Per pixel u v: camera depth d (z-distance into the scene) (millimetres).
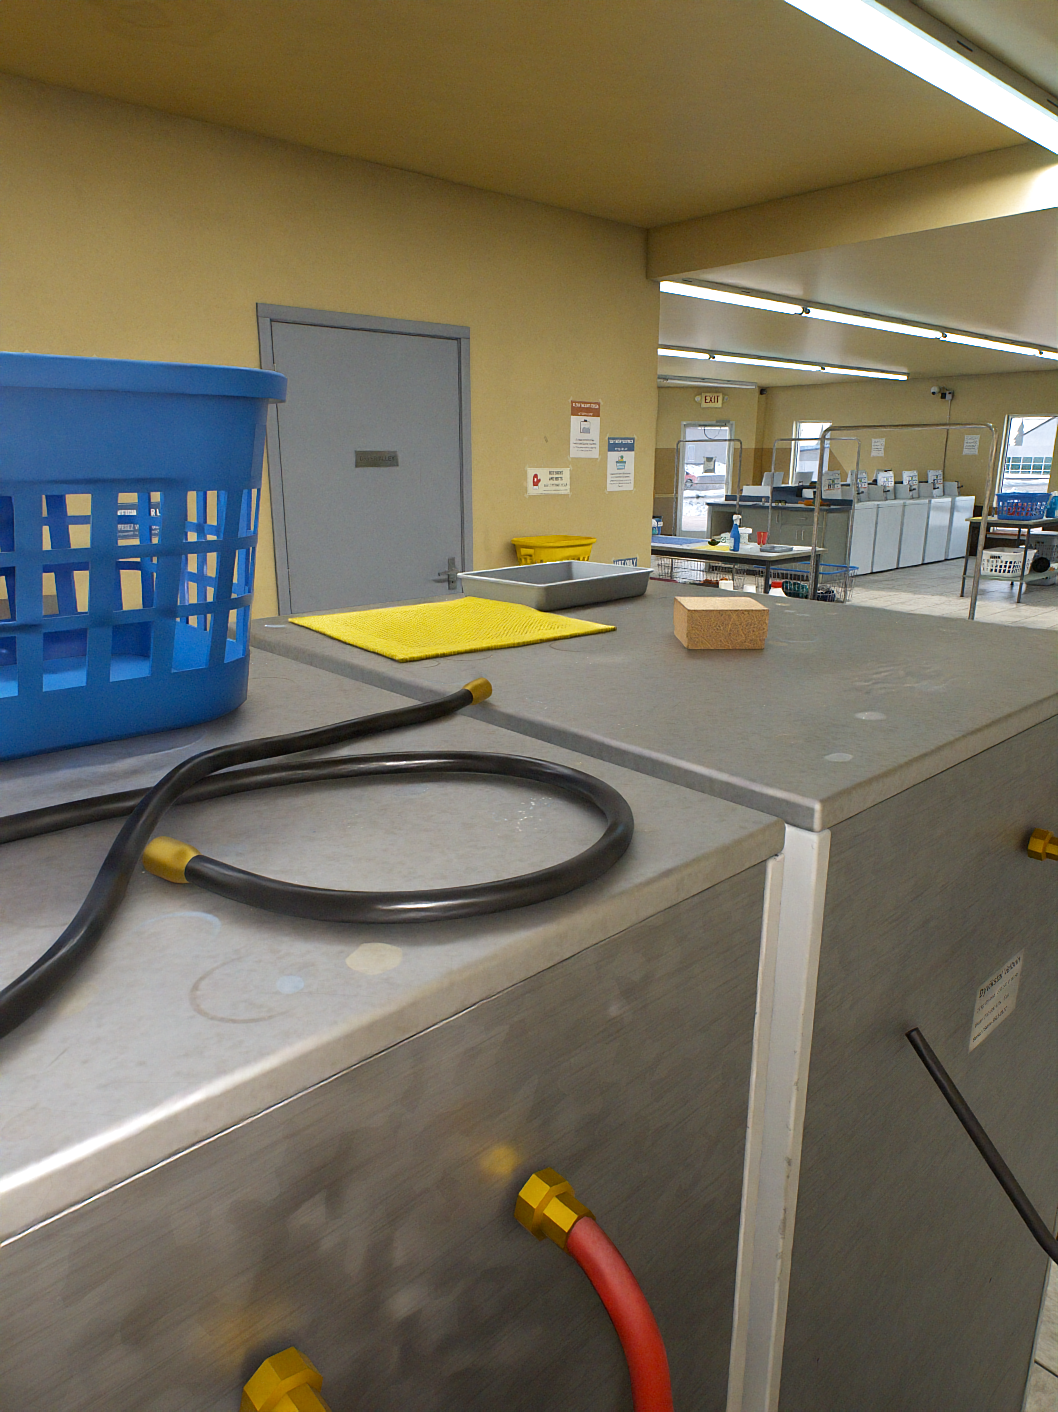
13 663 929
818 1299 742
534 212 4316
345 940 416
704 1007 536
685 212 4497
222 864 450
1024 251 5394
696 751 679
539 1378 496
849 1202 746
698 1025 535
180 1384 339
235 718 763
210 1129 324
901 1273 868
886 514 12241
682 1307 590
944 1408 1065
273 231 3514
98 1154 297
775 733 723
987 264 5763
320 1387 363
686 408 16497
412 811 565
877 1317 847
